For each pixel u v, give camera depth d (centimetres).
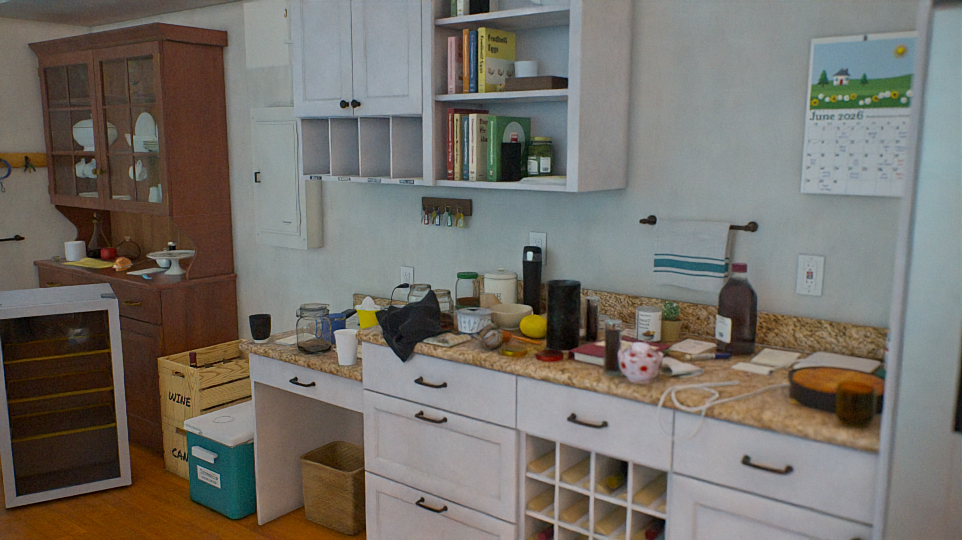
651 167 254.5
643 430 197.0
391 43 274.1
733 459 183.4
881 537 163.0
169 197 368.5
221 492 320.8
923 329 138.8
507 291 272.7
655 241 249.0
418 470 248.9
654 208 255.7
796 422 172.8
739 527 185.4
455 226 308.1
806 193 226.3
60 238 456.5
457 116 265.8
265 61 365.5
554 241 280.9
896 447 143.9
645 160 255.5
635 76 253.9
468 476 236.1
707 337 247.1
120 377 340.2
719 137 239.7
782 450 176.1
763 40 228.1
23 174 437.2
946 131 132.8
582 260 274.8
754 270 238.3
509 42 266.9
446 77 274.0
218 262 392.9
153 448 389.8
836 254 223.4
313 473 311.1
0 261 432.3
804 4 220.2
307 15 298.3
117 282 385.3
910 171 151.1
